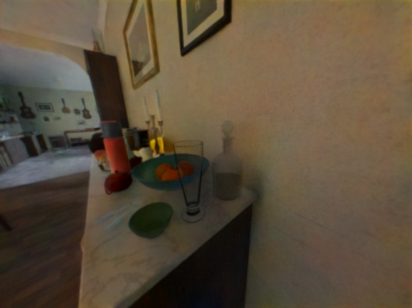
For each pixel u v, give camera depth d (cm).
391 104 23.1
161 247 27.8
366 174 27.0
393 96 22.8
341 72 26.8
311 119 32.1
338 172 30.2
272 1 33.3
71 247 118.7
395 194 24.7
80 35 224.6
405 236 24.8
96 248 28.0
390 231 26.1
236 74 45.2
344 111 27.6
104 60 168.0
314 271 38.7
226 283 46.0
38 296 86.0
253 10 37.1
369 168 26.5
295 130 35.1
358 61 24.9
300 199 37.6
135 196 46.4
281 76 35.1
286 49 33.1
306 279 41.0
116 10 137.4
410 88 21.5
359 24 24.0
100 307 19.2
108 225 33.9
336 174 30.6
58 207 174.3
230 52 45.3
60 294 86.7
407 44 20.9
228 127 52.8
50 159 395.6
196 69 60.4
